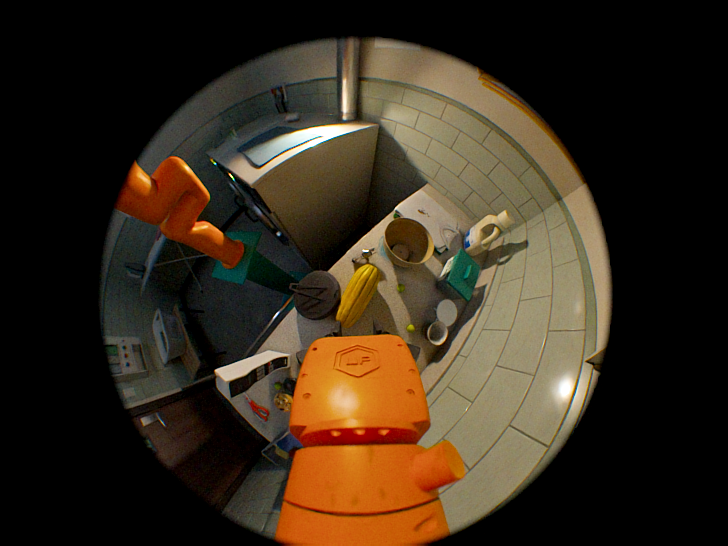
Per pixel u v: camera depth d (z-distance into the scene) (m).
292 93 0.310
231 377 0.179
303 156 0.362
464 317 0.419
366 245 0.479
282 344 0.416
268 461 0.508
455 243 0.500
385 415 0.059
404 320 0.442
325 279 0.413
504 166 0.219
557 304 0.106
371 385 0.080
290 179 0.413
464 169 0.371
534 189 0.173
